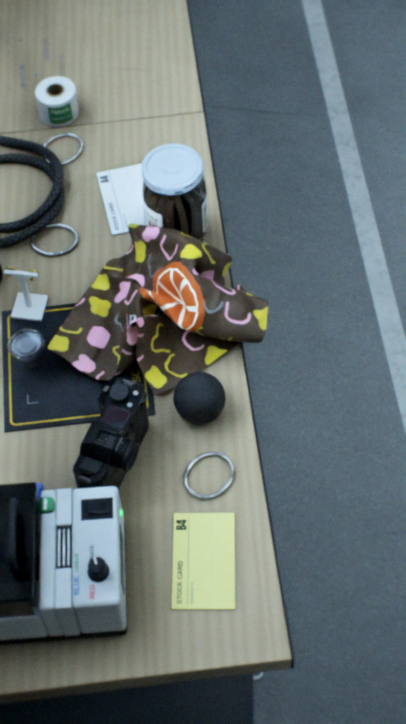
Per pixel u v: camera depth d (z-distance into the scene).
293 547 2.404
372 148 3.004
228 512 1.498
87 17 2.033
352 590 2.347
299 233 2.862
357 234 2.851
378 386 2.609
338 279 2.779
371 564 2.376
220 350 1.632
